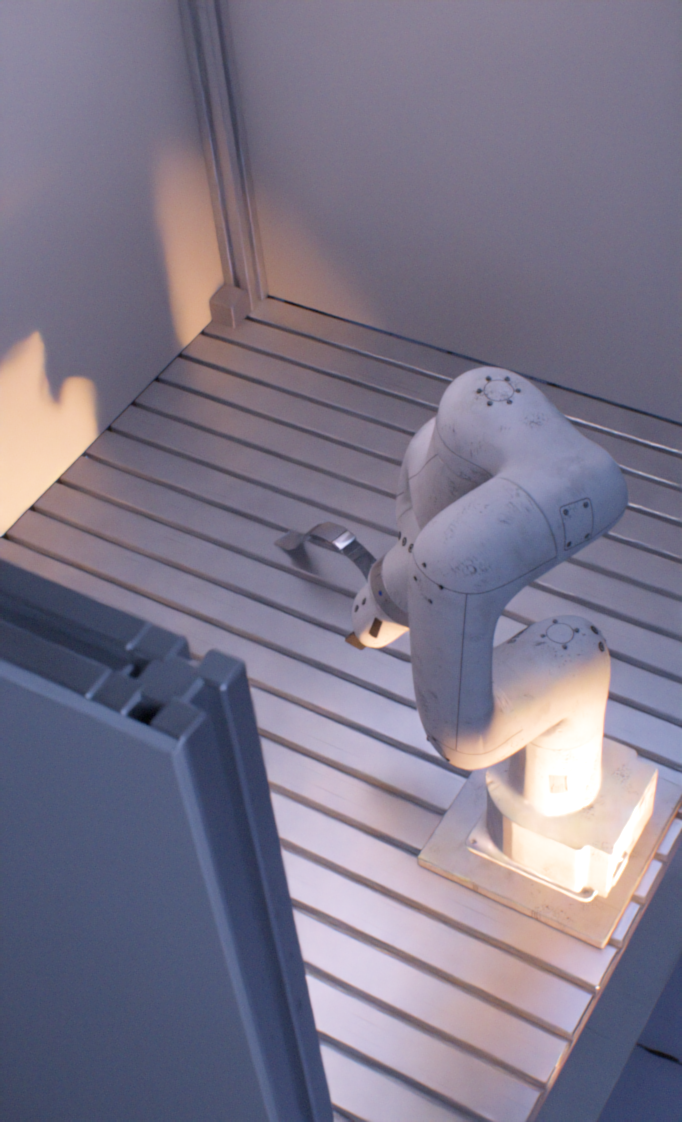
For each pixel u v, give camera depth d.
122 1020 0.768
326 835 1.541
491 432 1.178
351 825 1.561
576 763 1.379
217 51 1.828
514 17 1.627
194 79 1.867
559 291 1.849
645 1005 2.105
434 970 1.440
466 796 1.542
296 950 0.703
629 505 1.809
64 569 1.811
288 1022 0.740
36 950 0.763
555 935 1.448
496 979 1.424
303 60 1.813
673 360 1.830
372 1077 1.371
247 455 1.914
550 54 1.635
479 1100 1.349
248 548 1.810
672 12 1.531
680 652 1.657
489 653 1.173
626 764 1.462
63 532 1.852
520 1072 1.365
